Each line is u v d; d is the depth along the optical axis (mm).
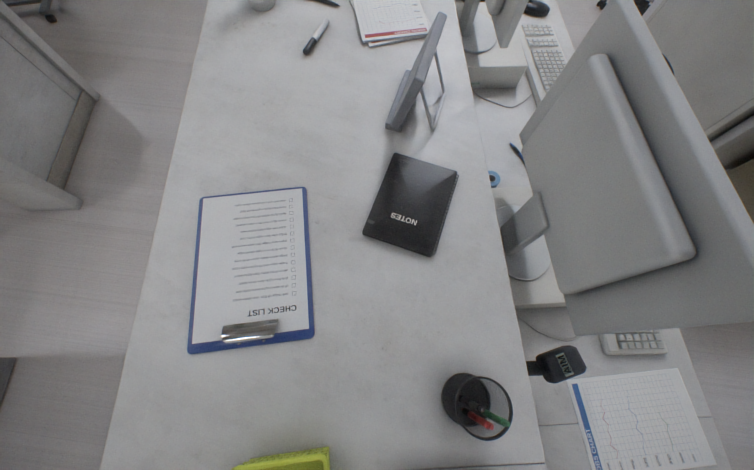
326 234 631
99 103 2068
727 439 1425
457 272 607
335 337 560
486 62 1029
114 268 1668
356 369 542
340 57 809
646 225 394
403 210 640
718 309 348
